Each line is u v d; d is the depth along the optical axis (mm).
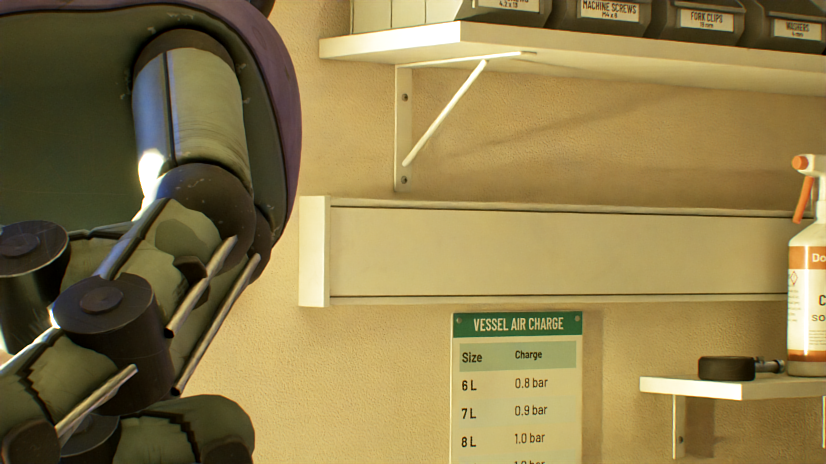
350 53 1931
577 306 2173
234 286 396
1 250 334
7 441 300
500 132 2110
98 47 390
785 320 2364
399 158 2026
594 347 2187
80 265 334
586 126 2181
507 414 2110
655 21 1985
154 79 374
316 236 1936
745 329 2325
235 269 399
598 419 2190
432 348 2056
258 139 401
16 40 391
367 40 1910
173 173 346
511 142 2118
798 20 2084
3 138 398
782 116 2362
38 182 402
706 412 2287
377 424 2015
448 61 1959
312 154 1969
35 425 301
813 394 2171
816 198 2267
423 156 2050
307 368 1966
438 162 2061
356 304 1955
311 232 1942
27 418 302
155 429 355
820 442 2400
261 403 1934
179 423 354
